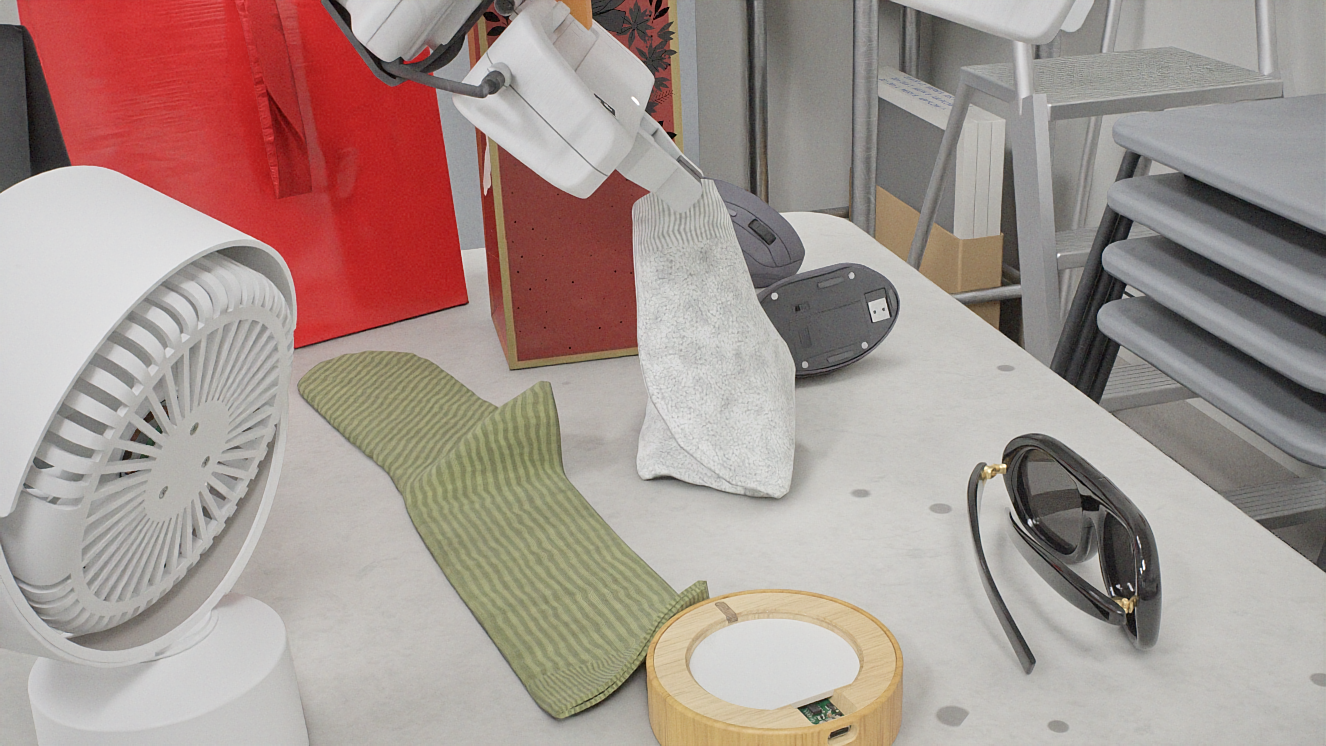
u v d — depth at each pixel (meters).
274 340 0.542
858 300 0.913
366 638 0.666
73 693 0.533
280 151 0.940
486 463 0.789
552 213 0.919
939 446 0.823
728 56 3.020
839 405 0.878
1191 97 1.861
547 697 0.611
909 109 2.695
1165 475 0.781
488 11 0.872
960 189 2.535
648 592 0.684
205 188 0.937
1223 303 1.357
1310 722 0.584
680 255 0.745
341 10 0.721
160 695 0.529
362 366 0.949
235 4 0.926
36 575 0.468
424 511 0.766
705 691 0.574
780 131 3.109
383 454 0.830
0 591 0.458
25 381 0.446
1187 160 1.339
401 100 1.003
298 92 0.960
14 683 0.644
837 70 3.092
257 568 0.728
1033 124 1.820
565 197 0.917
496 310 1.022
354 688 0.631
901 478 0.789
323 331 1.002
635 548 0.732
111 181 0.508
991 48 2.868
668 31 0.899
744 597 0.636
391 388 0.915
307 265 0.987
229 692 0.536
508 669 0.640
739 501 0.772
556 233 0.923
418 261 1.033
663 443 0.798
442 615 0.682
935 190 2.145
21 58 0.613
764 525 0.748
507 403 0.808
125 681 0.532
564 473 0.803
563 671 0.628
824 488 0.782
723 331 0.752
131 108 0.901
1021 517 0.719
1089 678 0.617
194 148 0.928
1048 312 1.822
